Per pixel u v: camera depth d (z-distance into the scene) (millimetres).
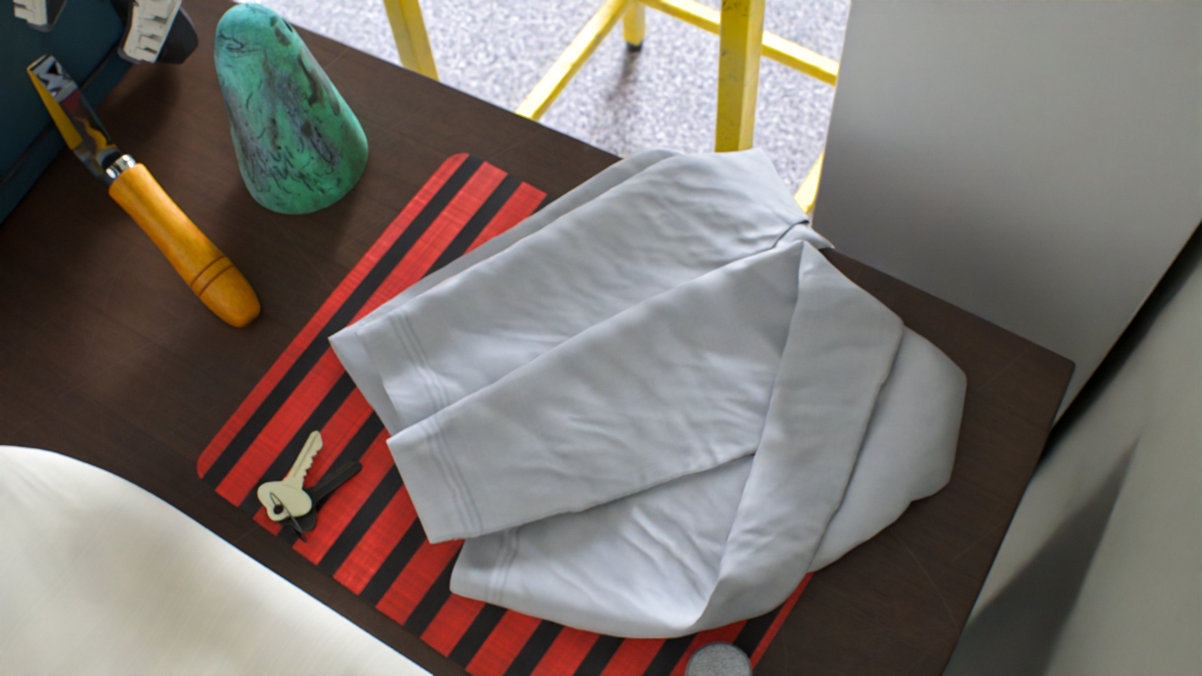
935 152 682
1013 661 644
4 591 464
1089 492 668
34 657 469
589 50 1470
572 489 554
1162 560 432
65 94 541
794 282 597
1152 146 578
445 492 552
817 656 528
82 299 631
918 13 593
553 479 554
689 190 627
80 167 672
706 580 542
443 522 547
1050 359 586
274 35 553
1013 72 591
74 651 486
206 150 670
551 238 613
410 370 589
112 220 653
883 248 797
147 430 594
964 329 596
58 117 610
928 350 574
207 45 707
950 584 539
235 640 493
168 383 605
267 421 591
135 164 600
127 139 678
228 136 674
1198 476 436
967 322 597
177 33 657
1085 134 599
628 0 1498
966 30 584
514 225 633
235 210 650
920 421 559
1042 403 576
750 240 613
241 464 581
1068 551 645
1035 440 567
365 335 588
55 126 643
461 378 581
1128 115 570
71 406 602
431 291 600
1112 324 726
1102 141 596
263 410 594
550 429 562
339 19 1681
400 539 561
